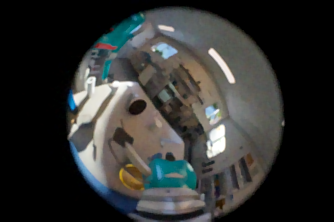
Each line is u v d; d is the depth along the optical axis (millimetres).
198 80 1935
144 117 316
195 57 1459
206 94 2099
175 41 1009
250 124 570
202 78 1863
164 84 1690
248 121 671
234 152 870
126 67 1169
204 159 1506
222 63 672
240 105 962
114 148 95
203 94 2133
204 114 2463
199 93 2150
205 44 447
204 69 1643
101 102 83
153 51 1418
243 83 433
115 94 168
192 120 2672
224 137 1684
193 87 2096
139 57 1195
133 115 251
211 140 1984
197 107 2399
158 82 1681
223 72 949
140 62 1439
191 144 2753
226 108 2114
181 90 2228
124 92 237
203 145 2044
